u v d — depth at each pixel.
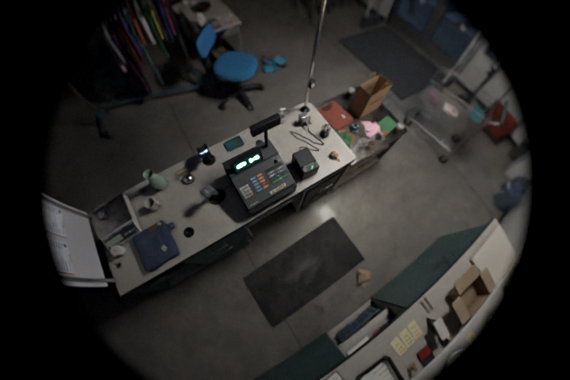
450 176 2.817
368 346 1.295
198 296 2.155
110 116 2.978
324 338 1.856
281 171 1.548
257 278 2.245
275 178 1.532
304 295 2.199
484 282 1.344
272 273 2.270
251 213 1.595
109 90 2.919
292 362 1.739
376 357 1.268
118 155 2.734
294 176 1.736
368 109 2.091
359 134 2.087
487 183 2.806
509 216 2.416
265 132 1.394
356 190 2.681
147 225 1.536
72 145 2.770
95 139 2.818
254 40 3.704
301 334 2.062
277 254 2.355
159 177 1.540
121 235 1.438
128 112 3.011
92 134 2.849
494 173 2.877
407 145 2.973
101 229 1.400
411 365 1.230
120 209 1.463
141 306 2.074
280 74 3.386
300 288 2.224
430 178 2.790
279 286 2.224
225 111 3.063
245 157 1.432
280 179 1.538
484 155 2.990
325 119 2.118
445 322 1.350
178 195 1.636
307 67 3.474
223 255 2.121
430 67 3.673
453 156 2.946
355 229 2.494
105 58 2.850
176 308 2.095
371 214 2.570
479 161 2.941
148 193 1.630
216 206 1.616
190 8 2.797
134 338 1.940
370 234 2.478
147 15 1.978
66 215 1.210
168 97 3.135
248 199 1.481
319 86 3.319
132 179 2.613
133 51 2.185
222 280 2.229
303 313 2.140
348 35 3.887
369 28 4.032
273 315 2.114
